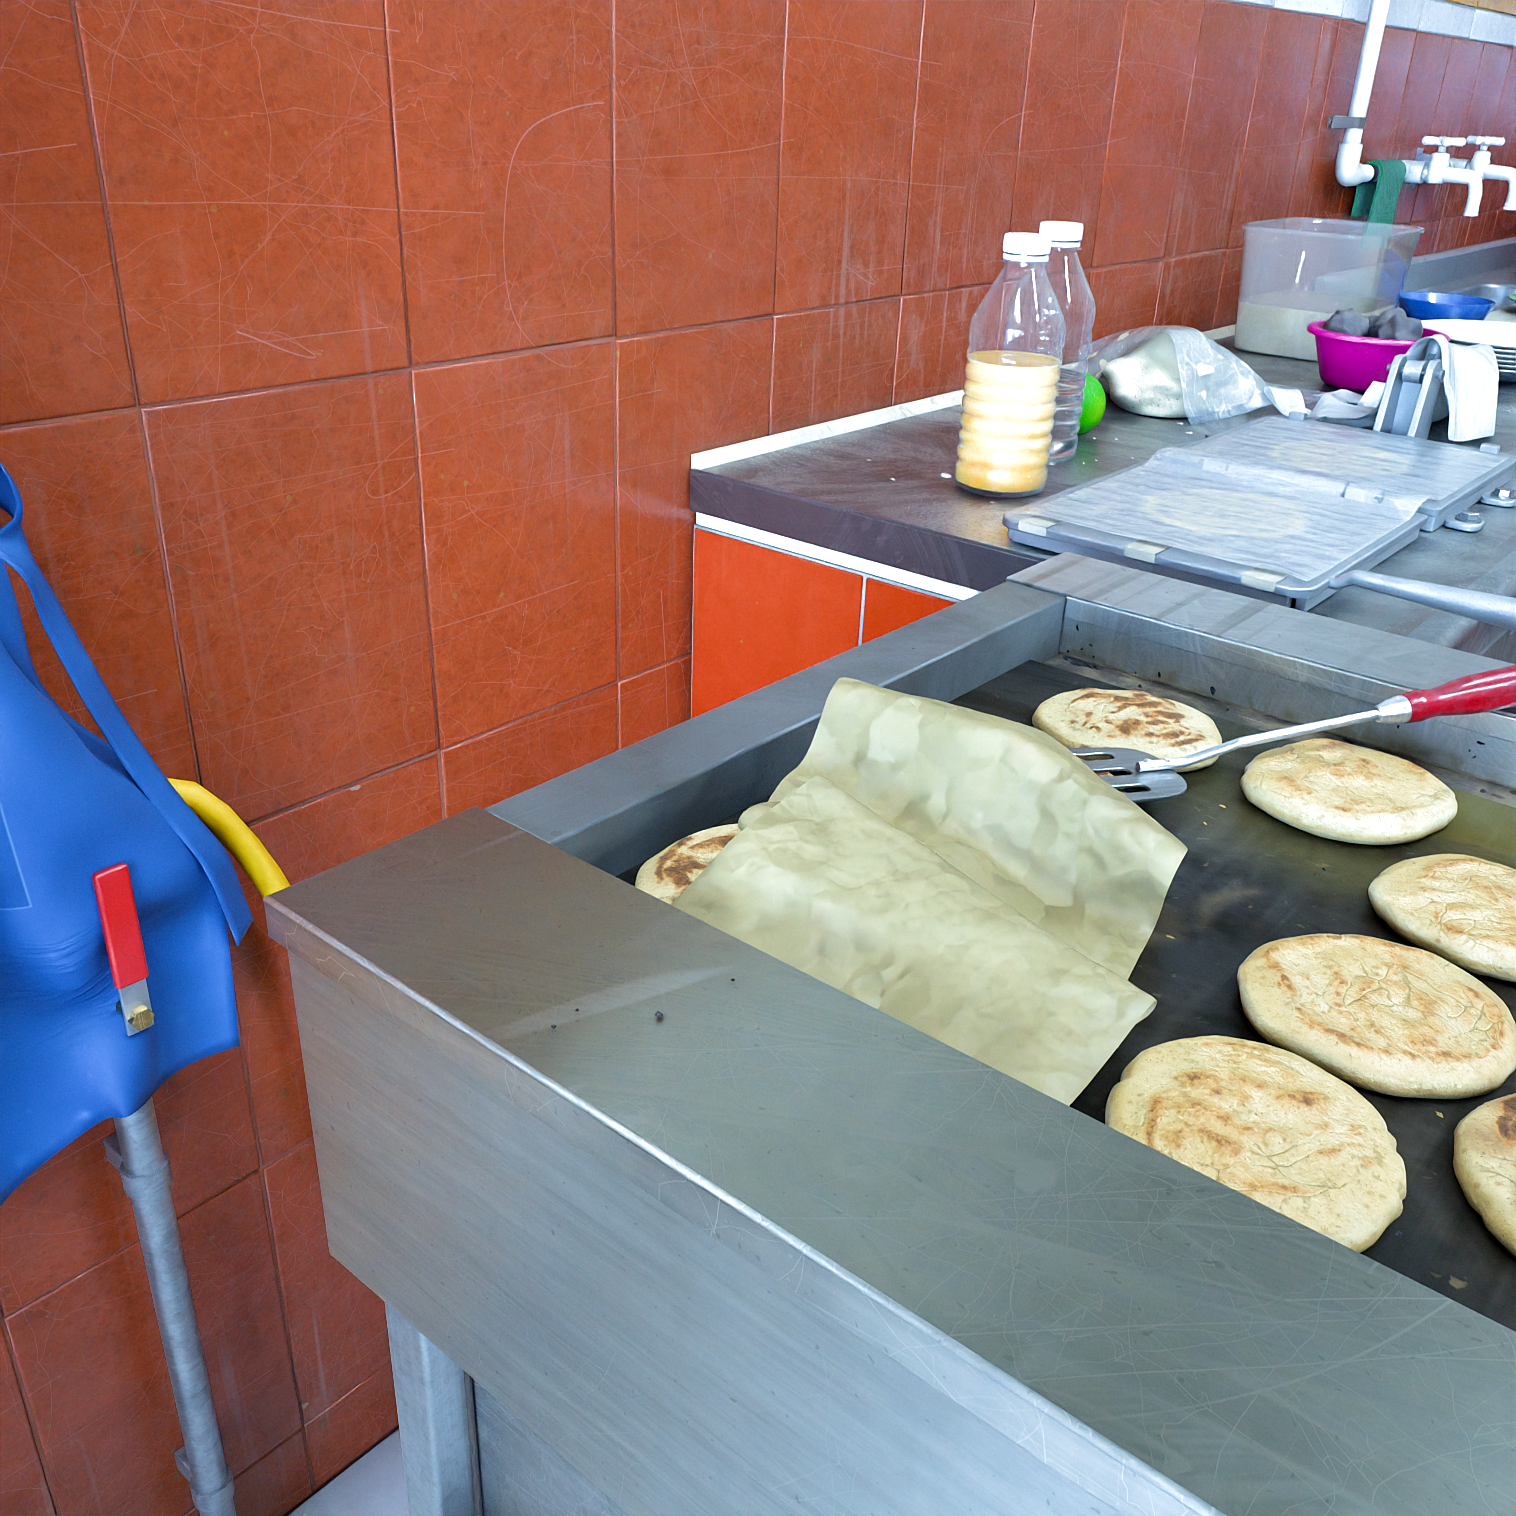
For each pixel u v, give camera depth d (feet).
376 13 2.962
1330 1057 1.671
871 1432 1.316
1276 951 1.844
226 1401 3.910
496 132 3.285
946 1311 1.207
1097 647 2.936
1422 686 2.536
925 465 4.294
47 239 2.604
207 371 2.923
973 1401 1.179
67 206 2.612
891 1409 1.284
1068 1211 1.320
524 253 3.458
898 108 4.404
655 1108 1.432
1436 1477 1.078
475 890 1.801
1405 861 2.093
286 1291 3.955
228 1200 3.682
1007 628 2.778
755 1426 1.445
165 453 2.908
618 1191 1.472
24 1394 3.384
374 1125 1.808
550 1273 1.627
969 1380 1.174
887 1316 1.218
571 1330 1.638
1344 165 7.131
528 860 1.874
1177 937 1.960
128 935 2.865
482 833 1.936
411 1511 2.332
